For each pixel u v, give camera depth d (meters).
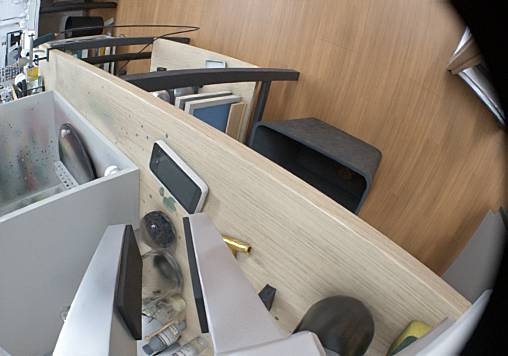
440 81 0.642
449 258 0.767
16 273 0.366
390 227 0.970
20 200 0.847
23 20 1.736
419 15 0.593
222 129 1.024
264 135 0.923
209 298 0.054
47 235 0.392
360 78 0.883
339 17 0.836
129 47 1.856
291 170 1.159
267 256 0.331
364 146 0.898
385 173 0.932
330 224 0.255
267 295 0.326
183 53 1.139
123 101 0.458
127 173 0.468
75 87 0.620
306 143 0.756
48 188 0.937
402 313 0.211
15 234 0.338
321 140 0.826
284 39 1.048
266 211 0.310
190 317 0.550
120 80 0.487
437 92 0.667
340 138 0.903
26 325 0.429
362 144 0.914
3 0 1.416
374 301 0.236
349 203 1.006
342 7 0.807
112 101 0.488
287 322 0.342
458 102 0.611
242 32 1.178
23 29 1.658
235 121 1.022
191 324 0.562
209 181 0.363
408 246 0.919
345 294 0.262
